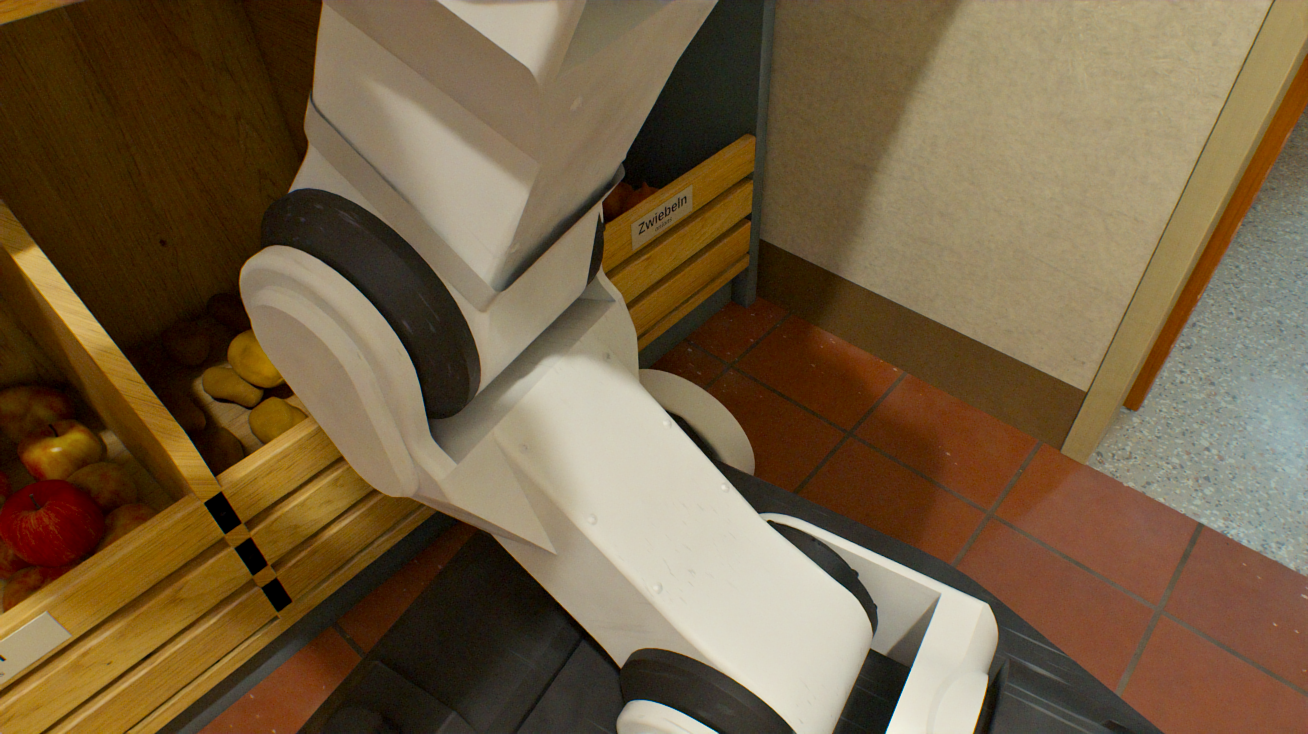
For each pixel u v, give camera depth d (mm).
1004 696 504
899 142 1001
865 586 615
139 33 934
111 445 978
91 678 680
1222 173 785
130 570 663
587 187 412
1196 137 787
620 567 503
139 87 958
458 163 346
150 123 984
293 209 411
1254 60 721
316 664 894
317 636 917
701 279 1153
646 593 507
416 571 974
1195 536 998
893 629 631
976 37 872
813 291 1235
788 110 1085
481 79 287
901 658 650
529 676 687
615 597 531
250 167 1100
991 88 891
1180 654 893
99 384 719
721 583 538
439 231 383
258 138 1091
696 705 516
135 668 721
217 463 901
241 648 796
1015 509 1028
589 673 708
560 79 272
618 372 543
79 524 776
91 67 913
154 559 676
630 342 577
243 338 975
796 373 1200
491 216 356
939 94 934
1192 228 829
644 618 528
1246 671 878
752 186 1146
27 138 897
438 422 502
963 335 1095
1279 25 696
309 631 903
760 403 1159
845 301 1203
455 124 332
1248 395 1160
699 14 356
